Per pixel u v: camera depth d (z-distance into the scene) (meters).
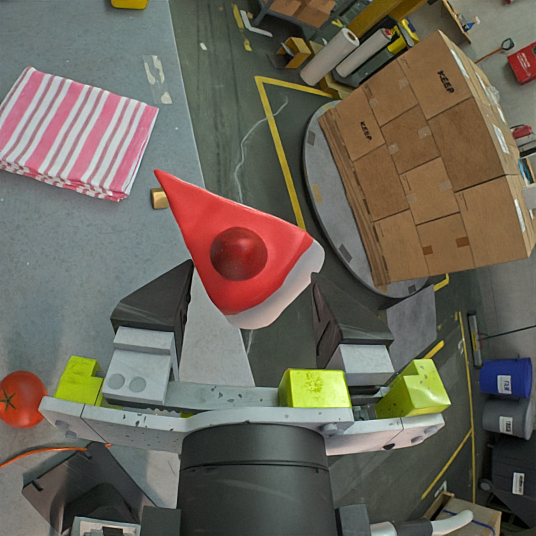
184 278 0.139
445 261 1.428
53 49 0.332
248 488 0.068
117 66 0.389
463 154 1.188
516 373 2.531
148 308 0.112
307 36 2.175
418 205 1.475
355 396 0.120
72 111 0.335
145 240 0.385
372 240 1.797
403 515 1.894
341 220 1.808
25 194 0.304
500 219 1.128
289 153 1.778
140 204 0.388
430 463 2.165
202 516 0.064
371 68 2.678
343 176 1.840
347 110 1.653
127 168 0.360
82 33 0.359
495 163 1.074
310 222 1.771
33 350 0.287
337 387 0.096
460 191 1.259
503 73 2.343
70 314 0.319
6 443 0.246
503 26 2.133
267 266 0.140
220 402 0.099
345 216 1.835
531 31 1.923
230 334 0.430
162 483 0.336
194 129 1.450
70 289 0.323
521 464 2.295
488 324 3.185
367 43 1.765
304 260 0.160
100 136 0.356
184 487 0.075
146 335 0.105
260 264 0.120
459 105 1.119
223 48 1.647
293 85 1.928
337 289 0.154
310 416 0.086
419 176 1.420
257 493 0.066
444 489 2.281
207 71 1.551
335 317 0.128
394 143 1.476
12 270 0.286
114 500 0.263
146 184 0.396
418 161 1.397
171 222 0.409
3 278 0.279
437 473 2.222
